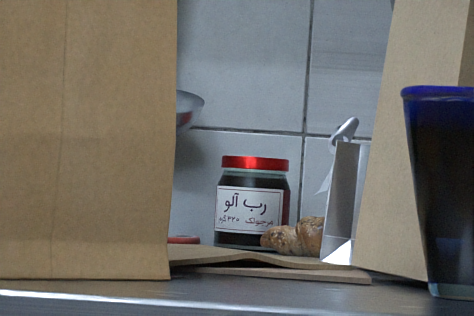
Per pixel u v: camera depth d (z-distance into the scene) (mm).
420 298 877
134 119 866
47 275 830
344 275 985
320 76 1430
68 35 835
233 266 1006
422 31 1010
